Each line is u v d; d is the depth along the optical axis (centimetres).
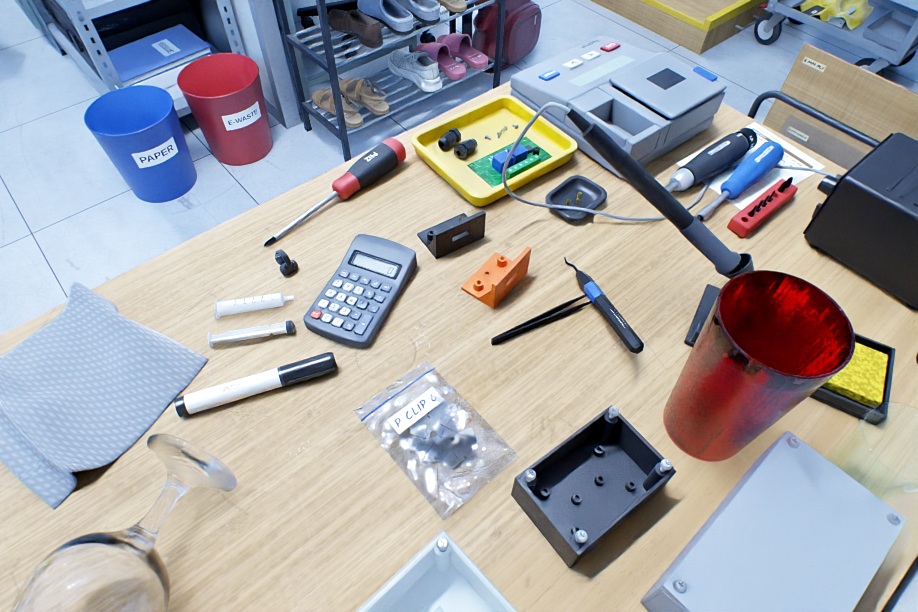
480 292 57.1
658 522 44.3
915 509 45.1
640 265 60.0
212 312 55.7
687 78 69.7
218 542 43.0
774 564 37.3
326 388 50.9
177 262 59.5
